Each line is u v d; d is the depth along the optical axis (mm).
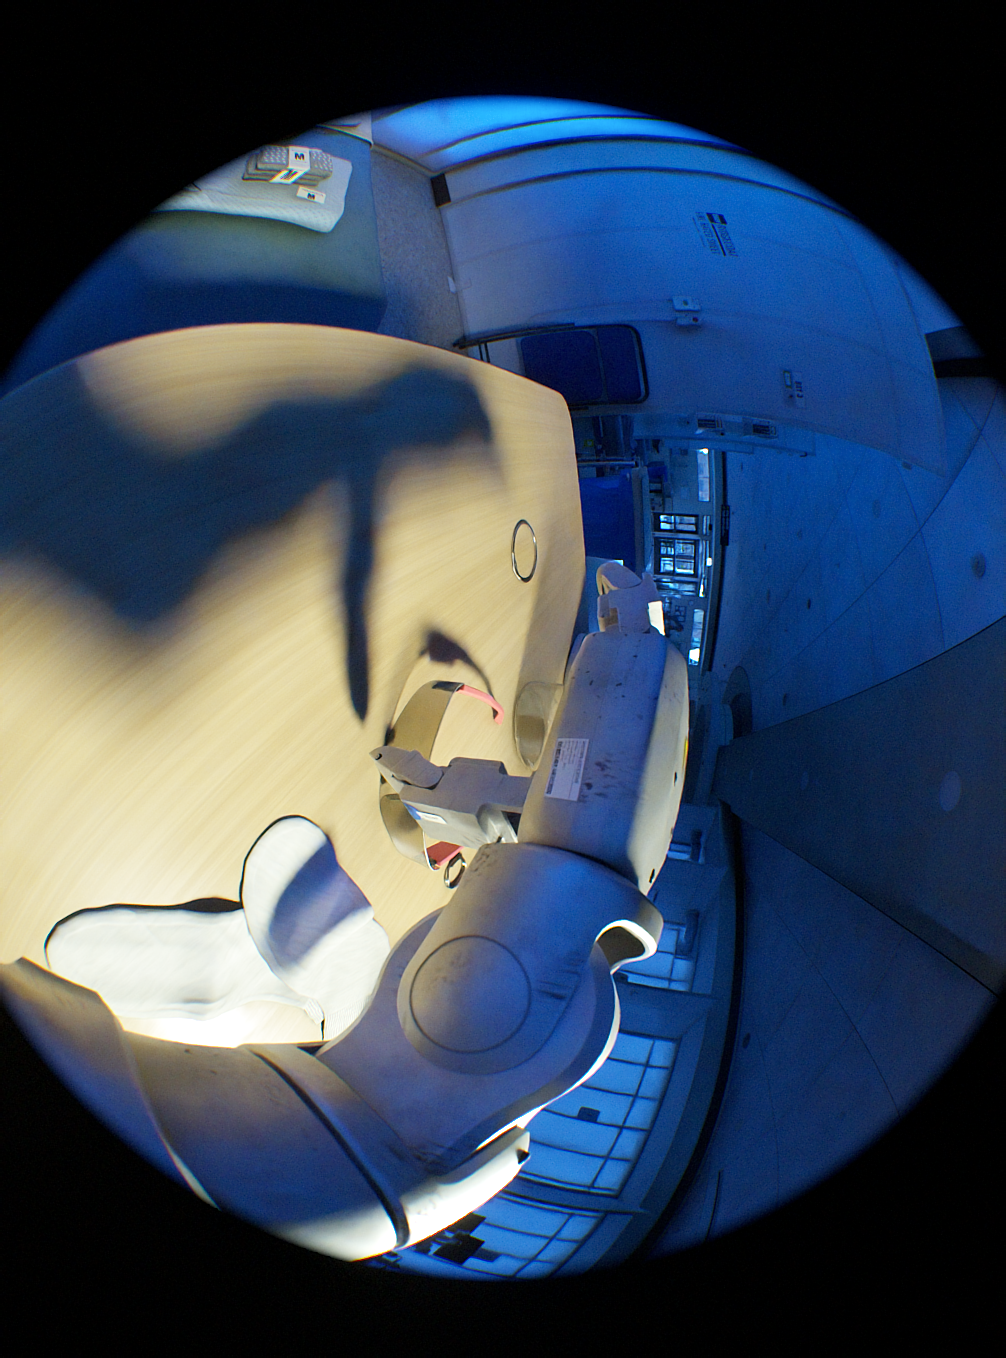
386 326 970
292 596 137
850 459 2280
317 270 204
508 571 318
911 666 1689
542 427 347
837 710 2887
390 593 192
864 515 2288
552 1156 1899
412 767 144
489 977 57
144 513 71
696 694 17237
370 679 188
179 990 74
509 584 323
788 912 3117
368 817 195
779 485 5244
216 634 108
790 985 2212
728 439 2817
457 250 1023
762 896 4204
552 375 1357
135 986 56
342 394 130
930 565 1296
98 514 55
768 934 3423
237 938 108
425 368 173
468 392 218
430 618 228
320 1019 149
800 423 1015
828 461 2878
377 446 160
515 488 308
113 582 67
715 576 14069
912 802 1097
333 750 169
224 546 104
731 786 6541
